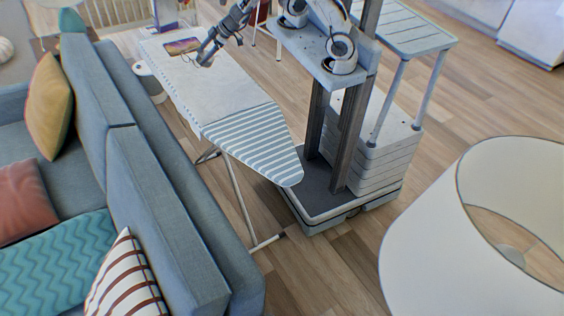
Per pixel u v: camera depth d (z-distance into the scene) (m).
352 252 2.144
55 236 1.558
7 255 1.500
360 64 1.446
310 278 2.024
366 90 1.624
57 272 1.469
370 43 1.388
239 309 1.181
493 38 3.980
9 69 3.178
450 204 0.529
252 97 1.632
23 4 3.968
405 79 3.375
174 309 1.104
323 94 1.905
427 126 2.941
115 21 3.177
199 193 1.387
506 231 2.297
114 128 1.497
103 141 1.554
